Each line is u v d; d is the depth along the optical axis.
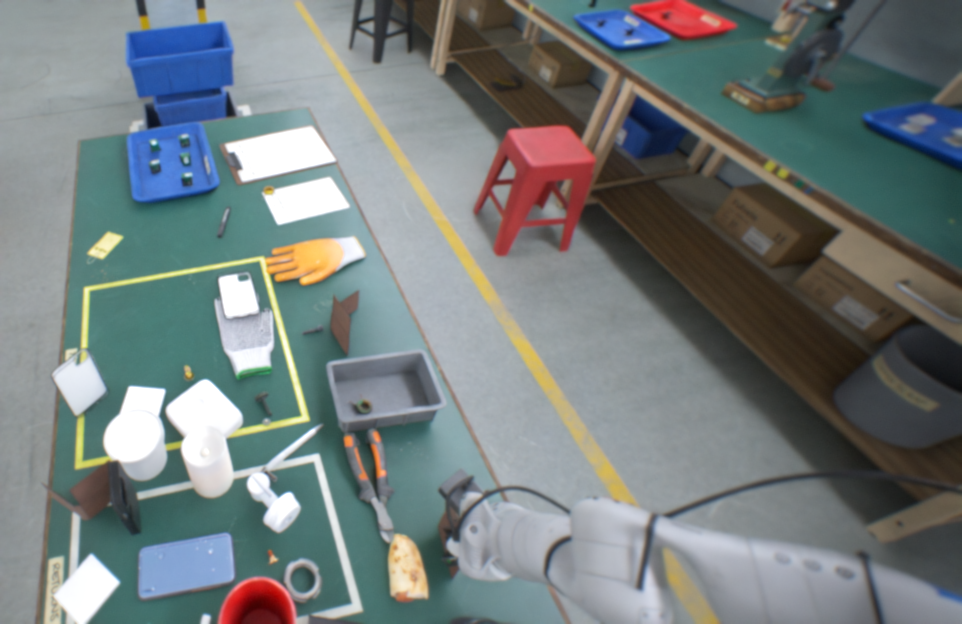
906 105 1.675
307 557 0.888
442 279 2.310
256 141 1.758
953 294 1.284
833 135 1.641
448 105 3.312
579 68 3.078
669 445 1.755
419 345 1.175
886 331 1.810
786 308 1.967
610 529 0.480
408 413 0.997
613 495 1.652
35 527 1.664
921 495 1.515
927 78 1.818
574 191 2.177
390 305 1.257
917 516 1.456
